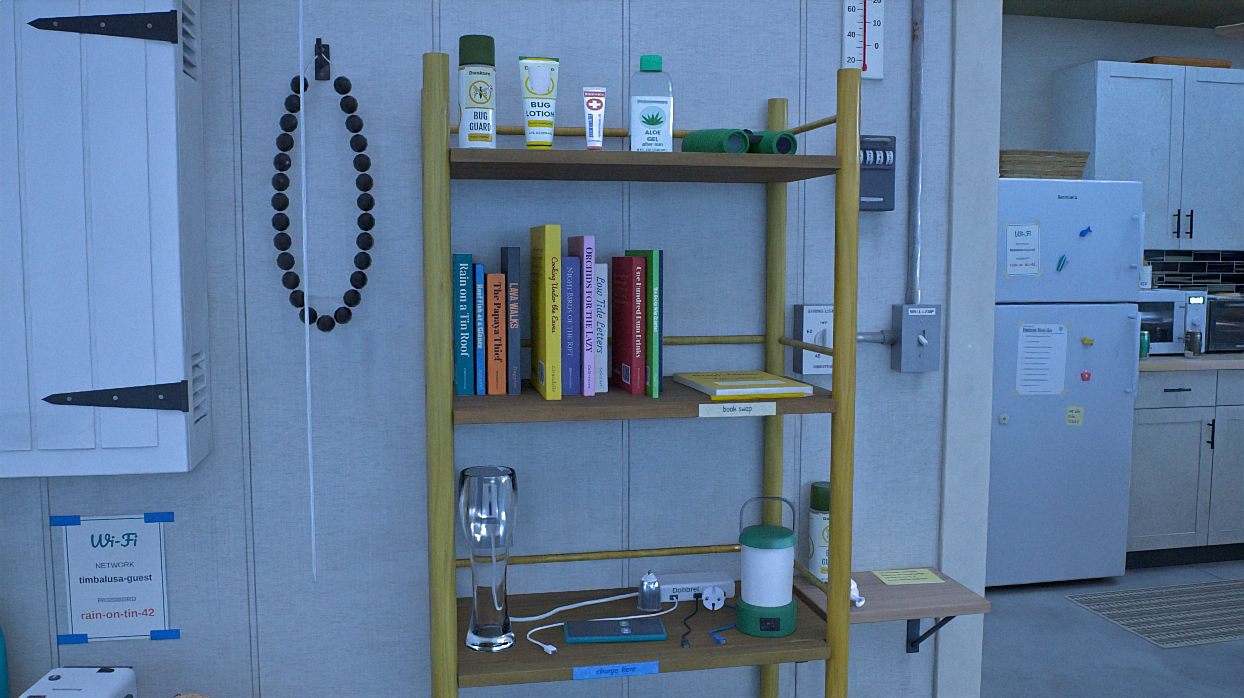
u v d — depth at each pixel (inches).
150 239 55.05
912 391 72.62
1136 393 161.55
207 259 62.85
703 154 54.96
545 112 59.47
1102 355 162.46
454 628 54.87
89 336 54.83
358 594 66.40
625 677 70.38
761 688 71.28
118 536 63.05
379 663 67.05
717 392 58.58
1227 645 140.53
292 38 62.67
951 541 73.64
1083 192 159.33
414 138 64.60
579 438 68.31
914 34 69.73
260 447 64.43
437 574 54.28
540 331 59.60
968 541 73.91
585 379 59.21
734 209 68.98
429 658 67.66
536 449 67.82
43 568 62.52
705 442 70.00
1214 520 174.45
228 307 63.33
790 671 72.71
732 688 71.97
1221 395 172.51
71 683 55.30
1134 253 162.01
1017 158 162.22
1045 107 187.30
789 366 70.69
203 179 62.09
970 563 74.10
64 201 53.99
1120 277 161.89
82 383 54.95
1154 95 177.30
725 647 58.94
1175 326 176.31
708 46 67.68
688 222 68.45
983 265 72.24
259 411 64.23
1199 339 171.96
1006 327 158.74
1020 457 161.18
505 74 65.33
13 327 54.03
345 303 62.92
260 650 65.50
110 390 55.18
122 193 54.52
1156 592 162.80
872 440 72.36
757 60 68.39
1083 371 162.04
